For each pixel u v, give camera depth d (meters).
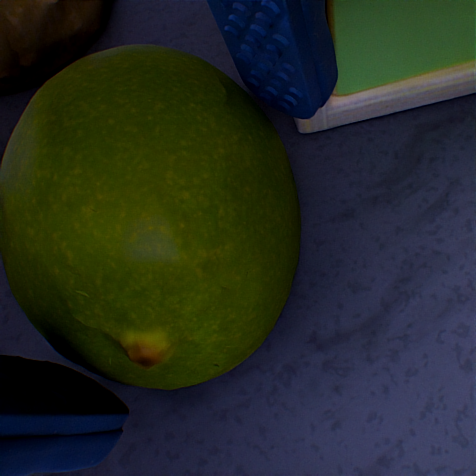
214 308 0.094
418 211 0.153
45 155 0.092
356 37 0.151
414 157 0.164
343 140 0.170
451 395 0.125
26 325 0.143
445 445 0.119
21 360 0.091
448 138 0.167
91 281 0.089
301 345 0.135
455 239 0.148
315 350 0.134
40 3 0.182
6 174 0.100
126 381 0.104
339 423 0.124
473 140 0.166
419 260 0.145
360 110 0.169
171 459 0.122
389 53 0.158
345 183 0.161
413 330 0.134
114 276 0.087
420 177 0.160
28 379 0.085
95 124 0.092
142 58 0.105
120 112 0.093
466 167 0.161
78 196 0.088
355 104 0.167
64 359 0.137
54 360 0.137
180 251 0.089
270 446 0.122
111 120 0.092
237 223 0.093
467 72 0.168
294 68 0.101
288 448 0.122
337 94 0.166
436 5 0.150
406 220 0.152
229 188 0.094
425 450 0.119
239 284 0.095
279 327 0.138
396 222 0.152
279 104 0.118
